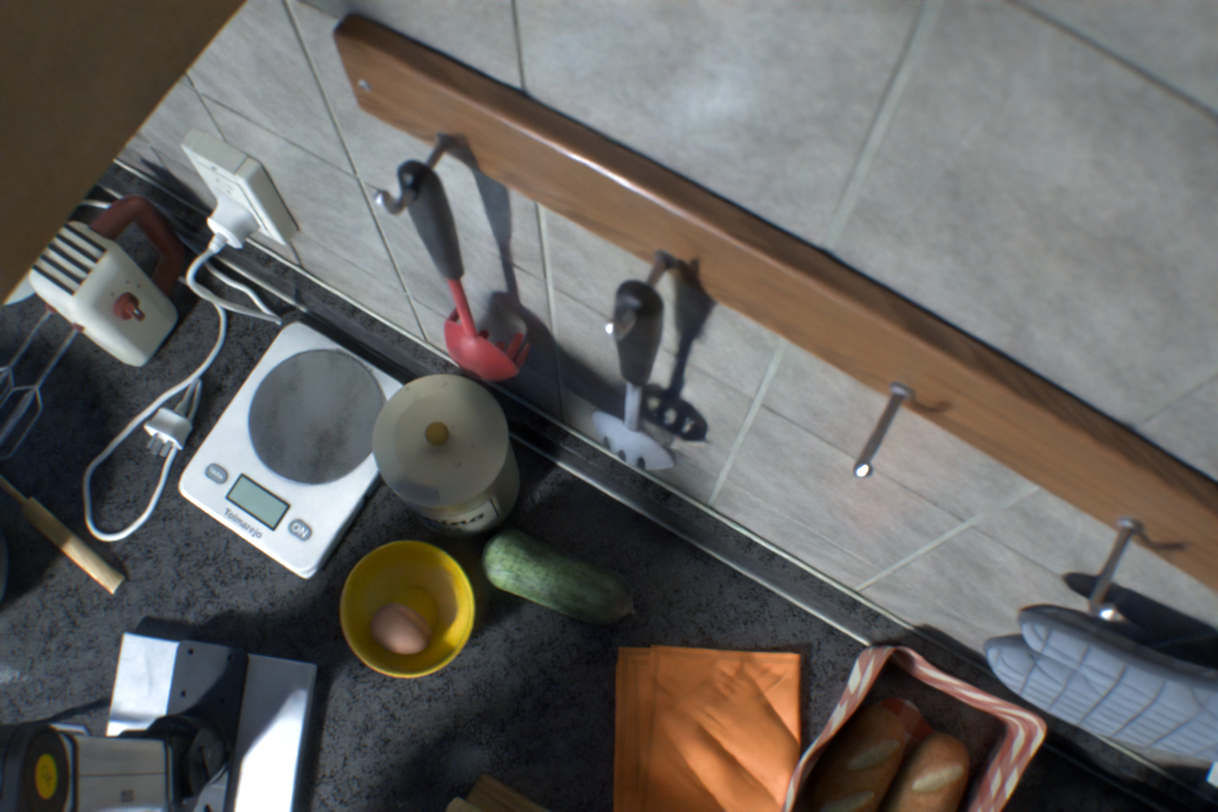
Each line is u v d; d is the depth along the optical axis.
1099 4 0.252
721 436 0.752
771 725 0.954
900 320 0.438
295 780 0.925
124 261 0.929
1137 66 0.264
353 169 0.690
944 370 0.442
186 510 1.017
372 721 0.958
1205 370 0.363
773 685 0.964
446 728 0.957
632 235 0.500
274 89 0.636
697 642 0.981
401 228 0.741
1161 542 0.459
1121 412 0.419
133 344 1.006
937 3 0.290
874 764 0.903
